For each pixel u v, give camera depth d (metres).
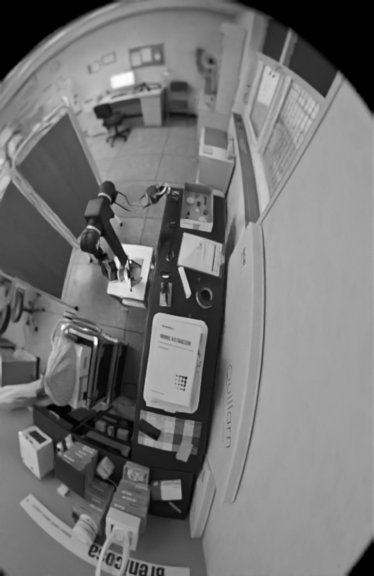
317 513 0.139
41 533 0.347
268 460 0.426
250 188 0.901
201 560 0.574
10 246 0.704
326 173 0.205
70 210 1.285
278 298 0.544
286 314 0.482
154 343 0.709
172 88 1.649
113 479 0.982
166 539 0.744
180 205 1.082
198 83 1.545
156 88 1.565
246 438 0.578
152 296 1.014
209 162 1.221
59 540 0.390
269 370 0.559
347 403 0.173
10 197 0.549
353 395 0.159
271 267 0.609
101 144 2.283
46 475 0.843
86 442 1.014
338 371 0.220
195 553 0.635
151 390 0.689
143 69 1.262
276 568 0.142
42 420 1.025
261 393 0.591
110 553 0.500
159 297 1.013
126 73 1.234
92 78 1.152
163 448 0.918
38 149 0.557
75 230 1.527
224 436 0.716
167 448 0.916
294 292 0.437
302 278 0.392
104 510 0.718
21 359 1.519
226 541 0.471
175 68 1.268
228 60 0.524
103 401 1.369
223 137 1.188
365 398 0.123
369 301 0.134
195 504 0.898
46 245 1.163
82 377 0.954
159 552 0.624
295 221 0.412
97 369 1.120
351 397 0.164
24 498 0.474
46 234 1.121
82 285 1.942
